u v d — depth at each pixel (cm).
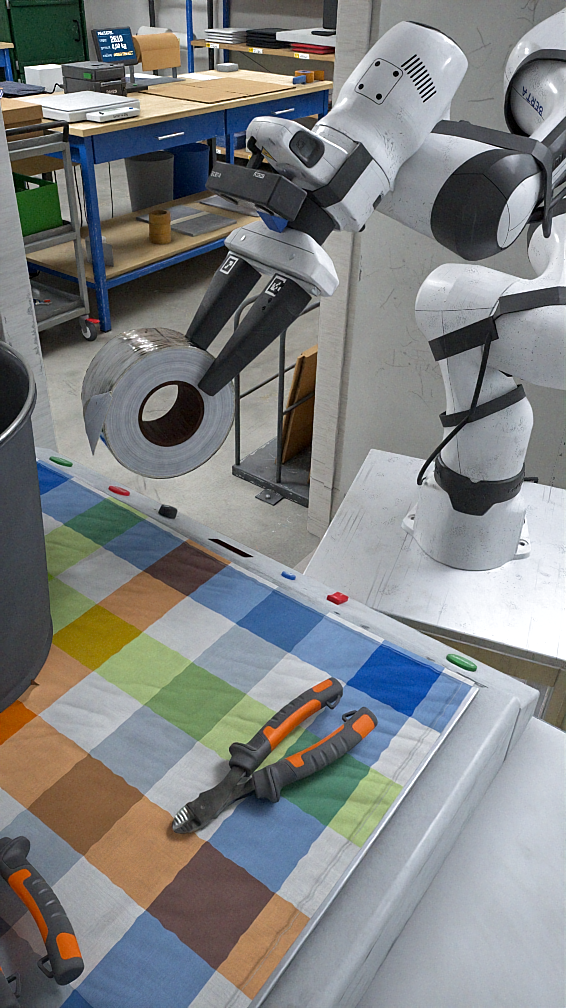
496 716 73.5
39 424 126.0
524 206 72.0
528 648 97.8
